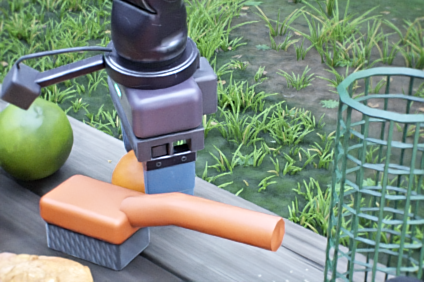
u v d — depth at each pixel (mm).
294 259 635
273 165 2337
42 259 589
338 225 463
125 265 624
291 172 2286
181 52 615
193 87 604
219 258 636
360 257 639
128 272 618
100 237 608
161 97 596
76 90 2695
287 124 2563
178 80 606
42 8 3471
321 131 2540
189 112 607
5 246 647
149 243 653
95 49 613
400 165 496
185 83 608
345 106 463
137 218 600
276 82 2885
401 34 3261
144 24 579
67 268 578
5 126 700
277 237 559
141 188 668
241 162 2348
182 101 599
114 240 602
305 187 2226
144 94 597
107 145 805
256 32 3364
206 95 643
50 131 702
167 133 617
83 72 619
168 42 596
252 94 2715
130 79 599
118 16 592
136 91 601
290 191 2206
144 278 611
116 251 610
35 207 700
